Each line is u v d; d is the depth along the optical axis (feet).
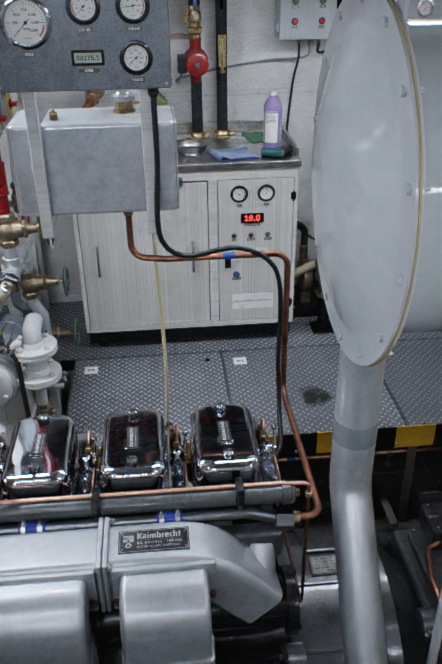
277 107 9.936
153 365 10.556
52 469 5.914
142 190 6.139
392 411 9.479
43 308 9.684
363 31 3.886
